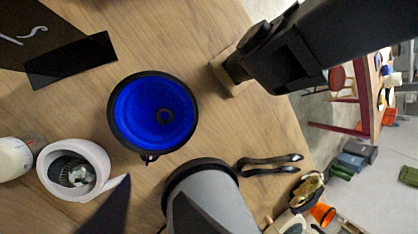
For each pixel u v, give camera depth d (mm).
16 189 130
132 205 211
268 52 92
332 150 2090
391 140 1897
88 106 168
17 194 128
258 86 263
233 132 259
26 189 140
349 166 1997
